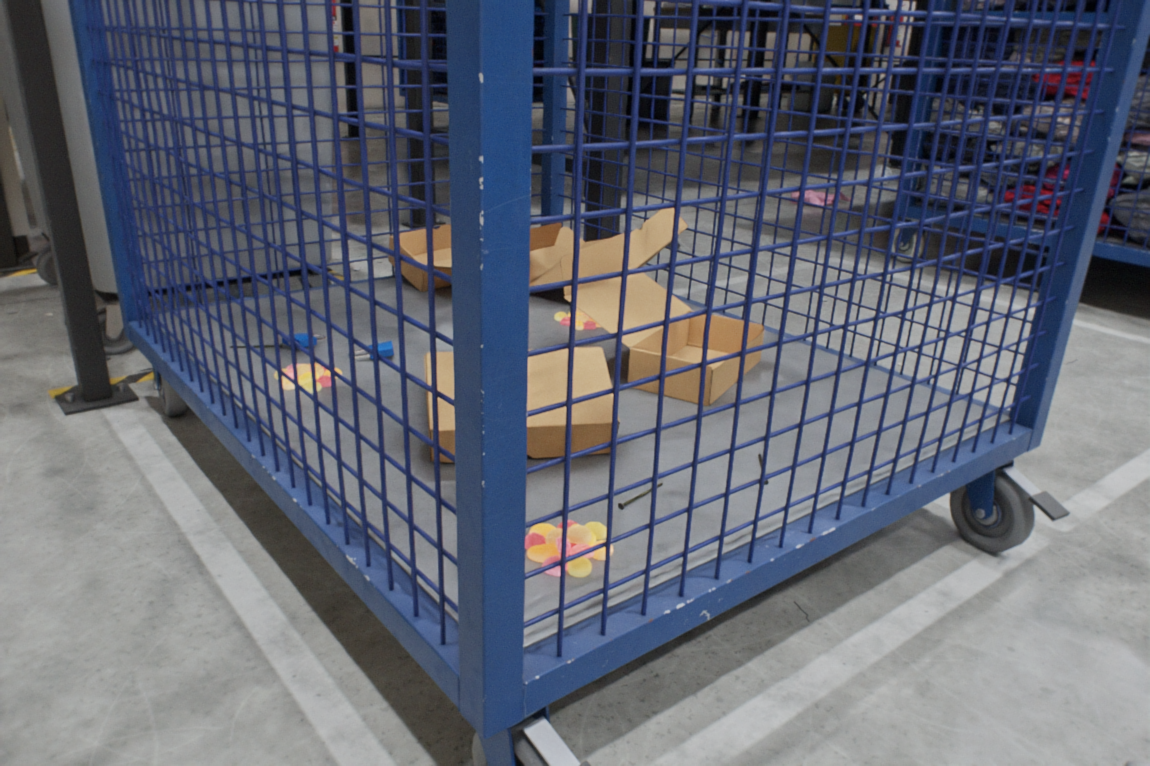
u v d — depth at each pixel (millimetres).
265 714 956
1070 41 972
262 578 1186
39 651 1037
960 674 1056
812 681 1035
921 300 2554
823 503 1021
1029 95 2521
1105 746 956
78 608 1114
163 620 1098
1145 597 1217
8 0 1405
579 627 801
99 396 1685
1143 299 2648
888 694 1019
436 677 775
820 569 1253
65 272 1580
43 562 1203
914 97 816
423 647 784
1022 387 1199
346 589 1170
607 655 790
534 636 781
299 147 1953
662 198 1776
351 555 896
